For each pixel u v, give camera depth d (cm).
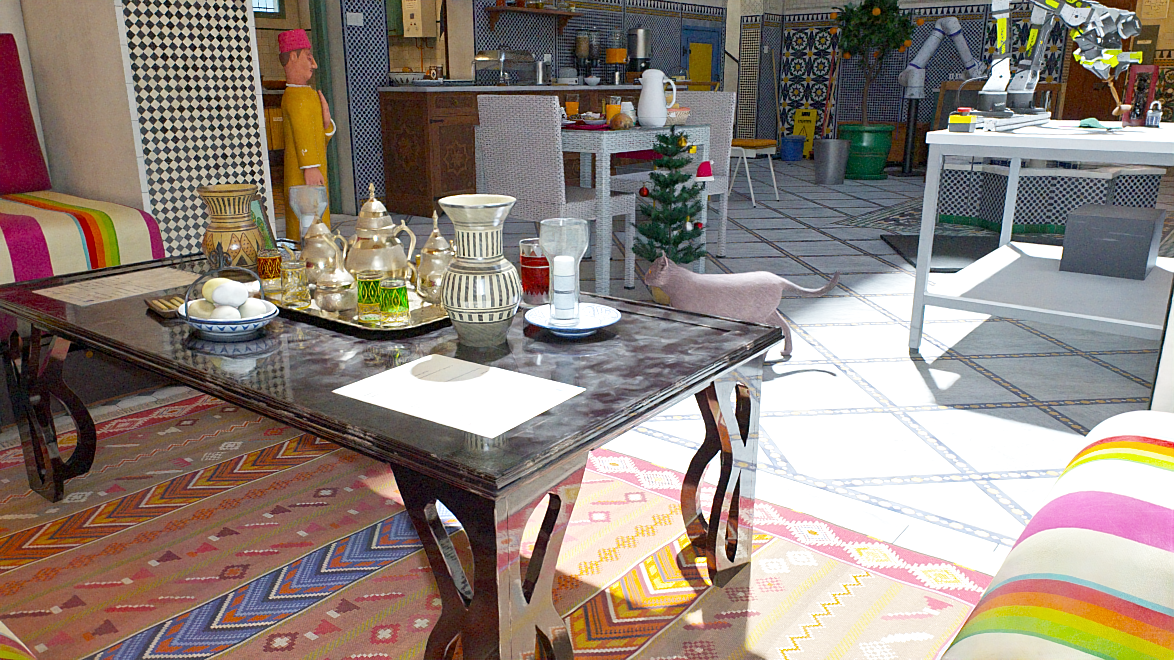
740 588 155.0
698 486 165.6
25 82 287.2
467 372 129.6
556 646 113.9
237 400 123.3
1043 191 538.0
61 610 148.8
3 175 267.5
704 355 136.8
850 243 512.0
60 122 282.8
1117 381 277.2
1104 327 266.3
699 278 290.5
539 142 351.9
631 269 397.5
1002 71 301.4
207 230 187.7
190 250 269.8
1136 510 71.0
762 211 637.6
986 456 222.0
